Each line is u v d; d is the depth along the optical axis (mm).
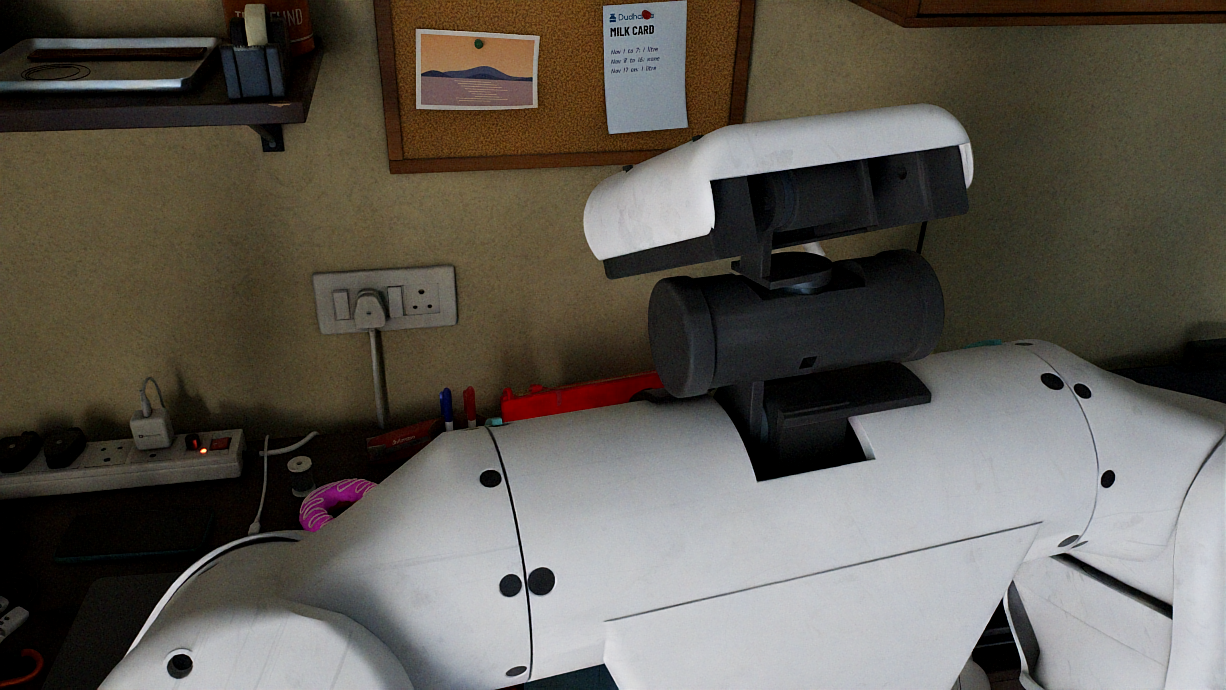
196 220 1100
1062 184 1320
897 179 359
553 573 325
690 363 336
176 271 1128
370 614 309
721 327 338
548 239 1204
